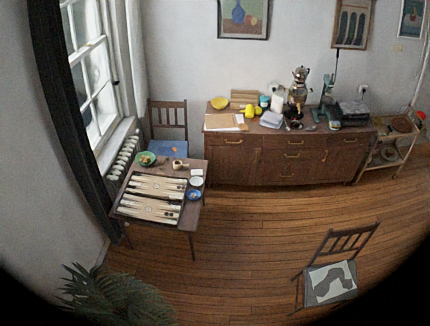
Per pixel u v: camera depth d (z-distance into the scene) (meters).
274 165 2.310
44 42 1.078
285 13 2.229
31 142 1.129
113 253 1.765
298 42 2.310
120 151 2.317
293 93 2.223
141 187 1.839
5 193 0.852
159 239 1.976
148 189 1.825
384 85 2.333
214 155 2.351
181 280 1.557
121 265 1.651
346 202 2.180
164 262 1.733
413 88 2.287
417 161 2.420
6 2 0.945
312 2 2.155
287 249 1.793
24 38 1.101
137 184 1.857
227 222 2.171
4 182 0.866
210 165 2.401
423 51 2.100
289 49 2.347
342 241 1.729
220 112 2.470
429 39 2.044
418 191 1.961
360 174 2.292
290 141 2.180
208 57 2.483
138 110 2.518
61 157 1.394
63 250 1.189
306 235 1.904
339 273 1.102
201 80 2.584
